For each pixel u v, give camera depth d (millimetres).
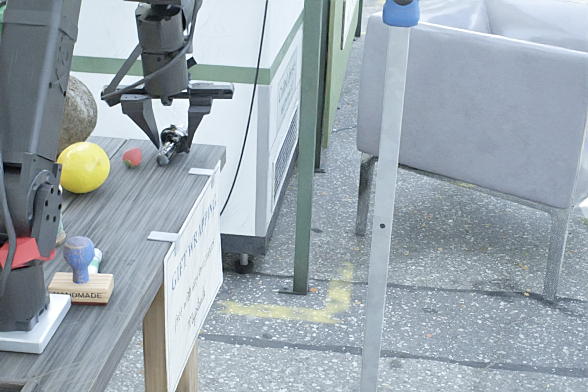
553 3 2805
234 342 2192
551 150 2274
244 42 2207
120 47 2251
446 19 2673
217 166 1161
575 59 2167
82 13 2227
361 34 5479
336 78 3479
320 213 2938
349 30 4304
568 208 2309
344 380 2061
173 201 1044
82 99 1136
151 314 1237
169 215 1007
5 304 733
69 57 771
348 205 3009
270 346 2181
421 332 2270
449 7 2733
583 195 2365
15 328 745
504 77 2292
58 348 748
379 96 2554
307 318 2312
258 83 2244
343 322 2300
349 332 2256
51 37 738
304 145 2245
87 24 2237
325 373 2084
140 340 2185
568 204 2298
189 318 1060
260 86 2247
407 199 3077
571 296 2477
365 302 2401
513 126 2317
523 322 2335
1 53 741
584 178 2320
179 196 1058
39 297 754
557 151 2265
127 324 792
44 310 778
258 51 2212
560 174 2281
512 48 2261
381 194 1125
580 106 2194
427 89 2445
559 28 2738
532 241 2800
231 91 1116
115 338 766
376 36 2505
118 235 954
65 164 1020
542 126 2268
